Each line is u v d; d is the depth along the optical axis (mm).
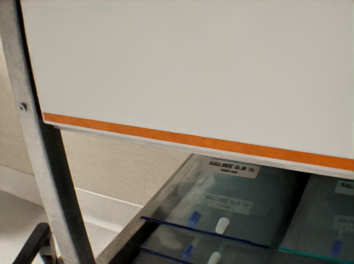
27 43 269
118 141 955
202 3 195
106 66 243
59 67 262
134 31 222
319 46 177
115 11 222
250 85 203
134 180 989
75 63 254
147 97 238
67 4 236
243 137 219
